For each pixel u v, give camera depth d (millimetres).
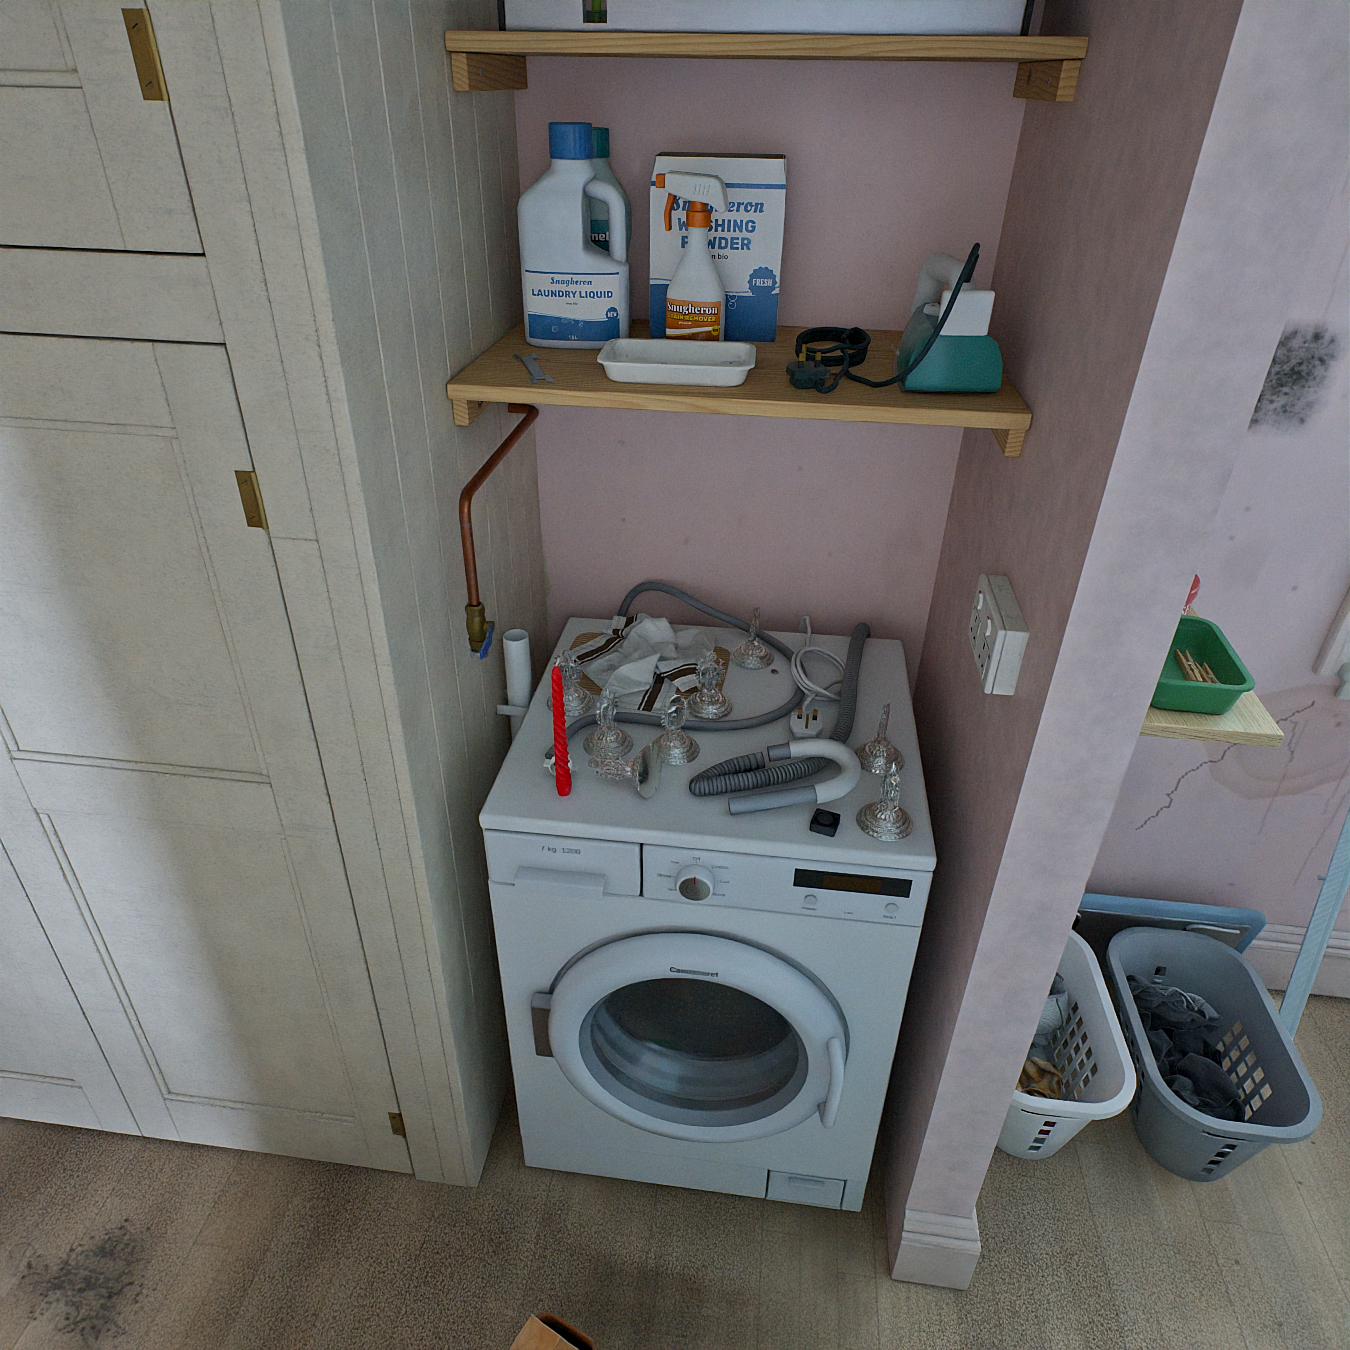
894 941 1300
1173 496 862
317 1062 1593
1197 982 1948
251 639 1127
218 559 1073
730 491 1689
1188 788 1892
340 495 1008
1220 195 735
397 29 998
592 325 1348
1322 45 679
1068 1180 1748
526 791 1320
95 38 809
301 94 821
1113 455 853
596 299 1330
